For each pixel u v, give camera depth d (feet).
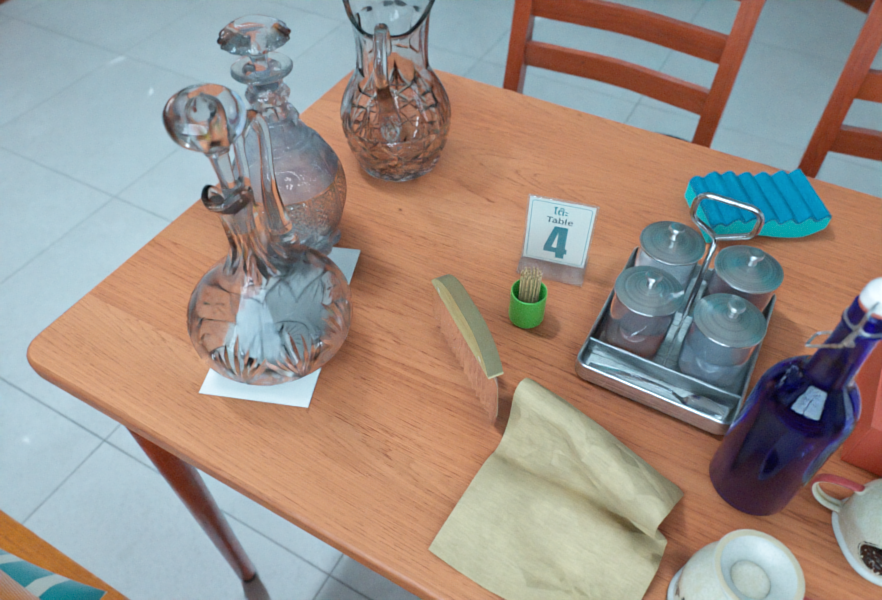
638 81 3.992
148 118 7.475
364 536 1.911
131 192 6.665
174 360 2.313
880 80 3.363
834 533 1.899
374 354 2.322
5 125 7.415
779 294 2.479
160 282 2.548
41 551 2.941
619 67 4.002
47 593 2.594
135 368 2.293
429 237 2.691
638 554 1.825
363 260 2.612
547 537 1.889
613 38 8.493
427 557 1.871
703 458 2.057
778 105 7.514
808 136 7.142
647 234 2.313
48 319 5.625
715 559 1.589
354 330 2.390
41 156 7.052
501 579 1.821
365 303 2.471
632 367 2.254
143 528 4.460
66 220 6.410
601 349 2.270
